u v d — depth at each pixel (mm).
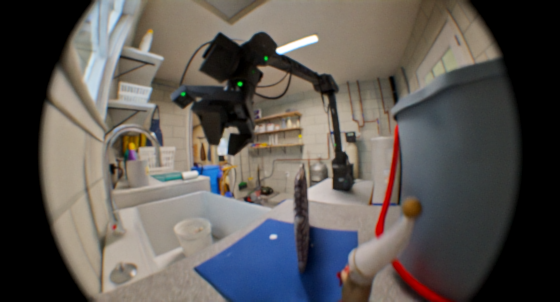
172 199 626
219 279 152
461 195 65
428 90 88
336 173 688
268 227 328
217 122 162
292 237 280
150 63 567
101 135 312
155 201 565
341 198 551
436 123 93
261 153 3596
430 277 75
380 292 105
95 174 241
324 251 220
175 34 919
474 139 52
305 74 381
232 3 181
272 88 2725
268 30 1161
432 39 560
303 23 1066
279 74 2169
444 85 64
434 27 471
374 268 80
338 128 629
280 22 1053
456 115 65
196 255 202
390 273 129
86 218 120
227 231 697
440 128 89
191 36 1027
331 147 2699
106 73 287
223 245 247
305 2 798
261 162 3608
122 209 377
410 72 1219
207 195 796
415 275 98
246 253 225
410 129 139
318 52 1563
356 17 889
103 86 289
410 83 1308
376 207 371
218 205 733
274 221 360
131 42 609
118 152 1119
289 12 923
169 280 125
